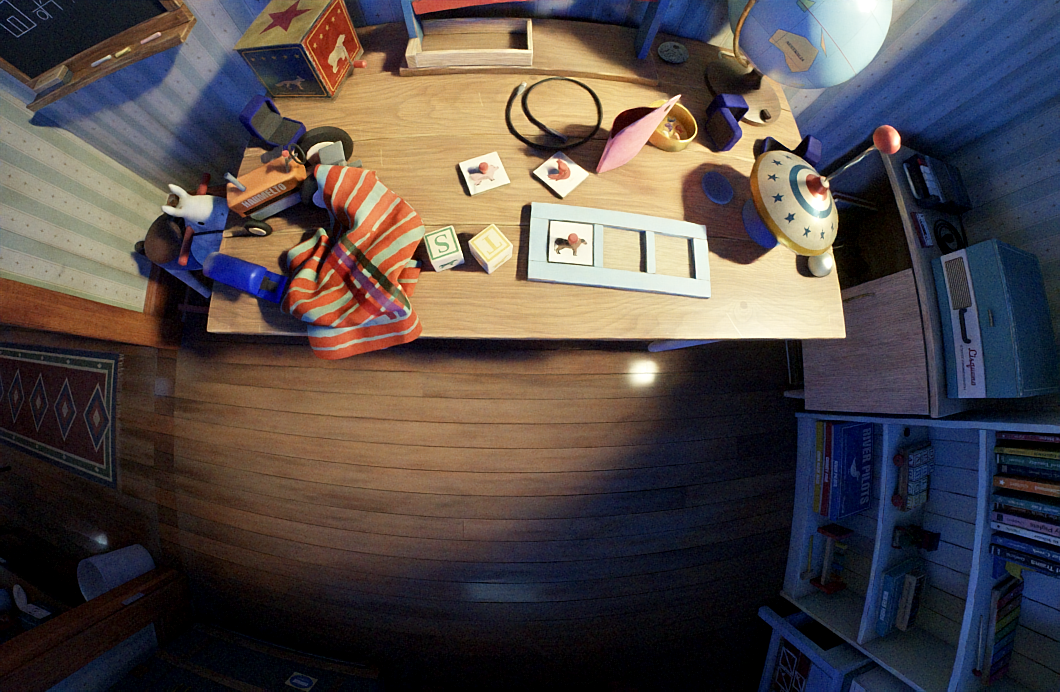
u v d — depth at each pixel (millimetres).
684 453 1131
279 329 451
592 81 521
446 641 1014
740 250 473
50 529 1000
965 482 556
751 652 978
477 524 1094
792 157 392
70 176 635
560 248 456
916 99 503
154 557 1023
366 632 1013
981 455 428
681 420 1151
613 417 1153
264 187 394
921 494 621
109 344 1178
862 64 295
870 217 964
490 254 426
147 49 414
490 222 476
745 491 1104
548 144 497
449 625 1027
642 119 364
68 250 666
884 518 674
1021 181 427
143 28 403
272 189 402
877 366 699
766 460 1122
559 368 1180
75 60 400
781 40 324
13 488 1021
